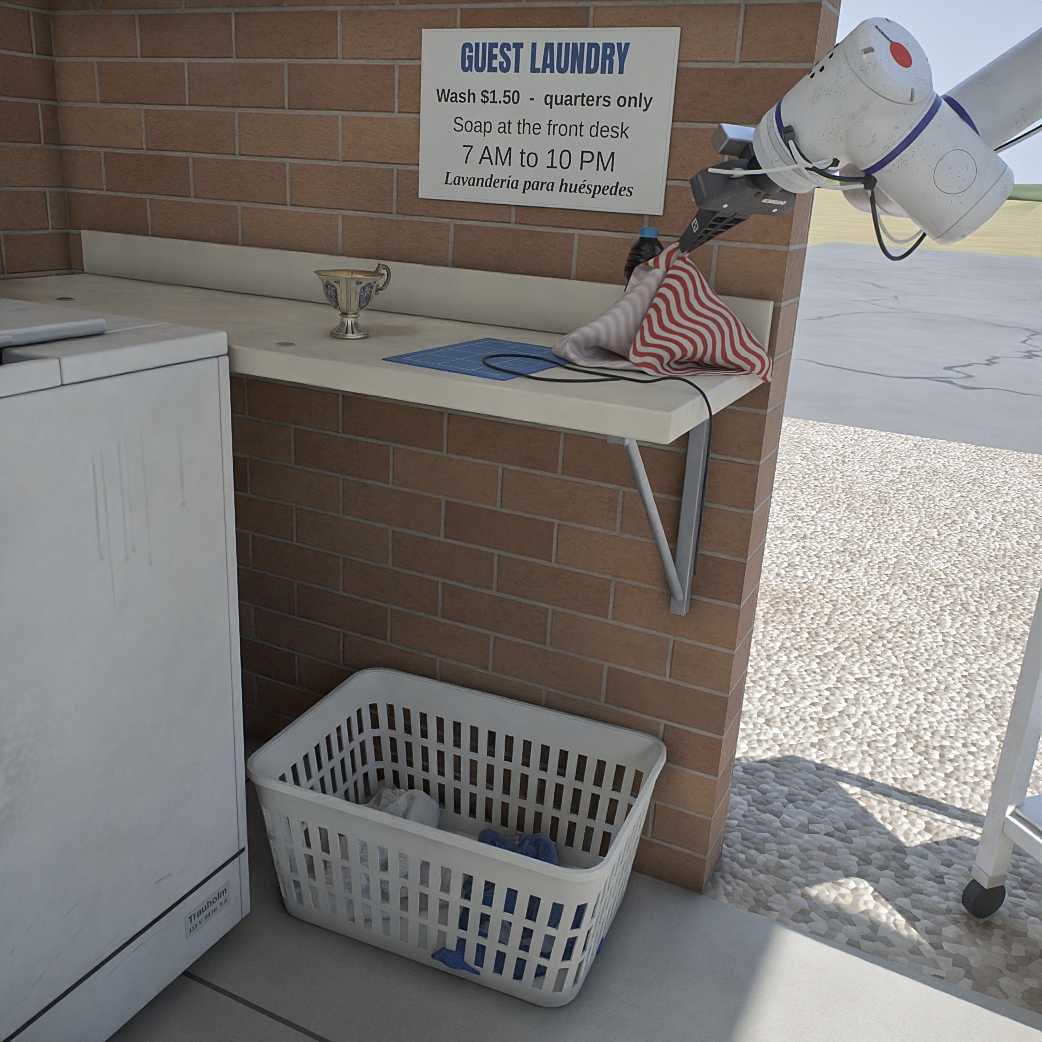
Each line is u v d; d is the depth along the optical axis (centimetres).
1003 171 104.3
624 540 159.2
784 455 449.2
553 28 142.4
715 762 162.6
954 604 296.9
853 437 488.5
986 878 165.2
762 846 183.9
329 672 194.8
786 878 175.8
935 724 229.4
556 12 141.9
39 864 116.7
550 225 150.7
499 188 152.3
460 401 116.9
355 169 162.9
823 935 162.9
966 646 269.8
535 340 146.3
